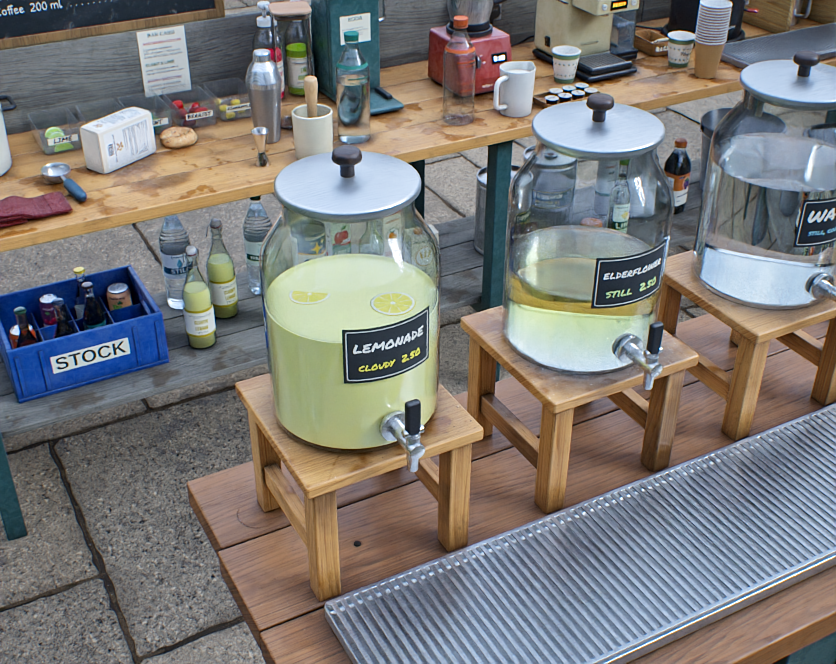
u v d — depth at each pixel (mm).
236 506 1431
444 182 4554
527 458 1430
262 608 1279
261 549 1363
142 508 2838
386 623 1254
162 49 2869
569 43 3139
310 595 1296
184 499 2867
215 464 2989
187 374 2836
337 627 1226
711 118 3748
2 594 2581
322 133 2578
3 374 2838
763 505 1423
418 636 1237
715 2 3071
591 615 1263
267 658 1243
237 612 2532
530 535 1376
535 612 1239
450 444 1243
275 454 1377
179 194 2477
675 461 1507
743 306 1487
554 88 2979
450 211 4319
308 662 1211
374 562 1343
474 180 4569
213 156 2662
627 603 1279
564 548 1357
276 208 4349
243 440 3078
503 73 2822
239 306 3127
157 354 2851
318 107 2629
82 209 2413
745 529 1354
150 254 4022
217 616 2522
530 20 3387
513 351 1394
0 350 2861
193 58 2924
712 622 1253
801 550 1322
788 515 1377
